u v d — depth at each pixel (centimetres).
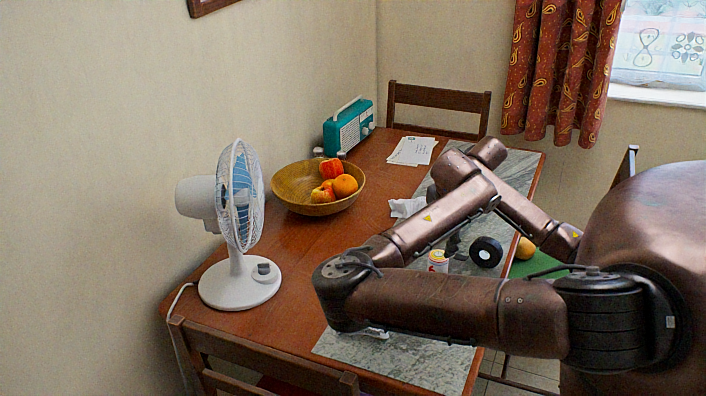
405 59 250.0
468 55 238.0
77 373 125.4
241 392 123.8
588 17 195.3
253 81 167.1
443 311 76.5
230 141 161.9
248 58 162.7
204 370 126.8
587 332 65.8
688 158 223.9
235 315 138.2
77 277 120.2
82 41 110.6
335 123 199.1
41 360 116.0
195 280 147.5
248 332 133.2
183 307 141.2
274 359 109.0
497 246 146.6
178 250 149.4
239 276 144.2
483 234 163.8
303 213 166.7
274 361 109.5
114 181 124.5
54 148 109.2
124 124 124.1
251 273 145.9
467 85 244.5
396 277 84.9
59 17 105.2
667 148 225.1
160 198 139.2
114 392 137.4
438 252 143.5
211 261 156.7
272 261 155.9
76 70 110.5
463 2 228.5
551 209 257.2
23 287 108.8
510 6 222.3
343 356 125.8
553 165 246.7
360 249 94.8
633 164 168.3
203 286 144.9
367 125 217.3
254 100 169.5
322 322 135.3
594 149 236.4
